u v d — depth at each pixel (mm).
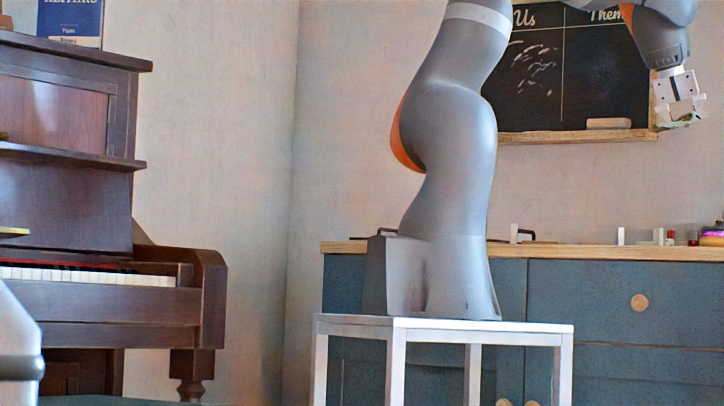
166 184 4001
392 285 3036
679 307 3254
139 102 3925
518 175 4000
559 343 3007
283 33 4388
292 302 4371
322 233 4334
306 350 4329
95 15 3289
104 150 3307
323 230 4333
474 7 3149
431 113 3074
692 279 3243
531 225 3967
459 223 3060
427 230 3062
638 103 3815
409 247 3061
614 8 3873
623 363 3314
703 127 3729
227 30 4197
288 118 4404
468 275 3050
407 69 4219
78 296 2874
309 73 4406
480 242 3091
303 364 4331
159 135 3982
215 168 4153
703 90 3737
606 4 3326
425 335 2903
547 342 2997
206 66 4127
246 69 4258
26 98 3135
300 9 4442
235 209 4217
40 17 3306
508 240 4001
